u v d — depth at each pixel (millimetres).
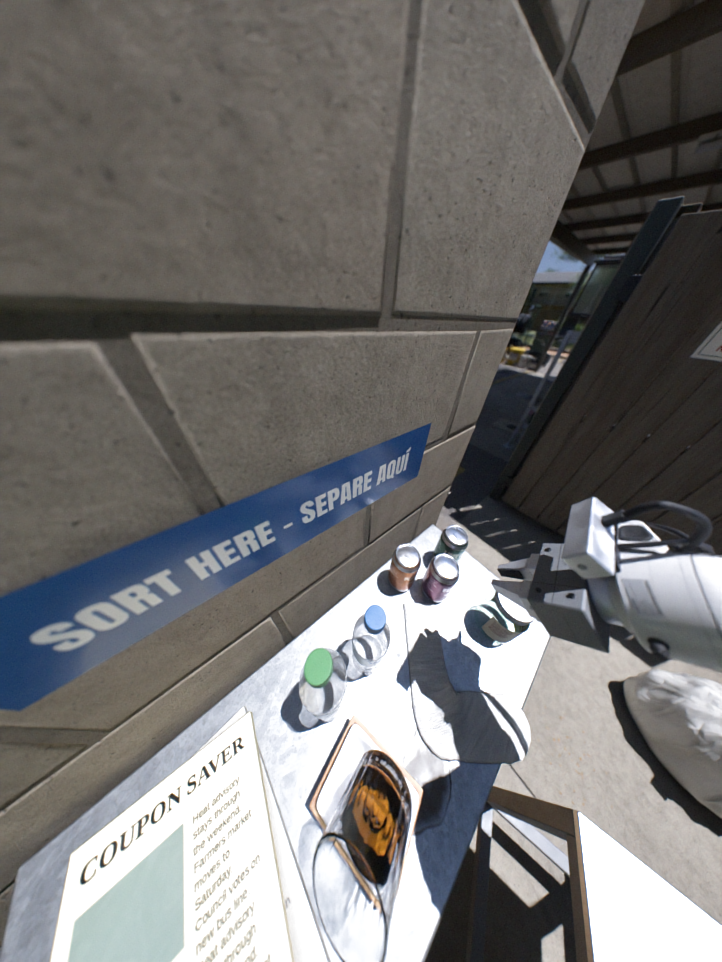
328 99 119
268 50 100
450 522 1784
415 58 134
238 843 265
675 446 1083
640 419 1139
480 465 2468
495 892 658
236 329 143
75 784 256
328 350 190
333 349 193
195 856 257
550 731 919
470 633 472
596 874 364
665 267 939
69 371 109
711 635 156
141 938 223
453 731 347
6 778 196
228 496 198
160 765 318
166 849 260
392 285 200
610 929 332
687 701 822
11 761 191
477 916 539
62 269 94
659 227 953
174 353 130
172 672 267
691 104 1589
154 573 185
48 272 92
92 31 76
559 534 1647
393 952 235
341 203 145
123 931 225
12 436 108
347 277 170
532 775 829
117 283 105
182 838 265
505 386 5183
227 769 305
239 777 301
